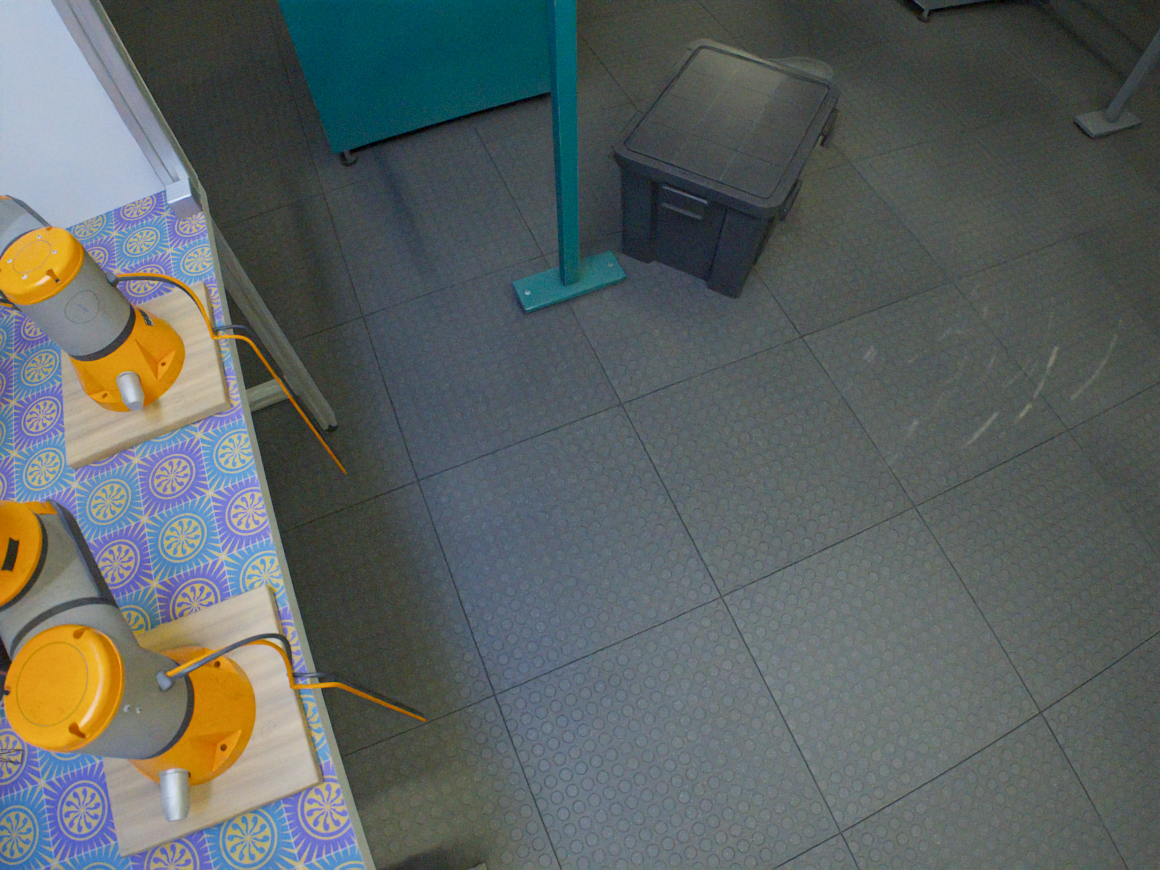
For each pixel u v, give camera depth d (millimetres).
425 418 1614
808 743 1288
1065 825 1198
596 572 1447
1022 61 2292
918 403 1626
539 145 2036
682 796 1249
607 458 1565
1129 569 1430
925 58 2272
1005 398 1632
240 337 816
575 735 1301
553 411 1620
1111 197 1970
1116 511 1494
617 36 2300
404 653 1372
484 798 1250
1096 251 1862
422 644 1380
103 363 717
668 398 1635
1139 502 1503
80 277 638
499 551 1468
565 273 1706
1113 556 1444
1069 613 1389
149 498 742
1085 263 1839
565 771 1271
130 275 706
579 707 1324
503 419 1612
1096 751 1258
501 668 1359
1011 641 1366
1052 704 1307
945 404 1625
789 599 1416
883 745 1282
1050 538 1467
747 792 1250
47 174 857
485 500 1521
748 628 1391
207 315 835
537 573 1446
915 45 2308
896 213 1912
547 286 1750
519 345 1705
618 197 1934
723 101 1598
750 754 1281
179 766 552
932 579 1430
